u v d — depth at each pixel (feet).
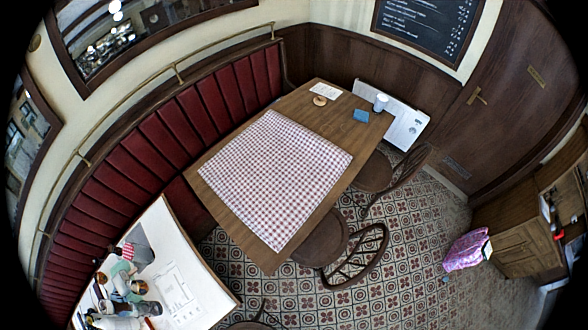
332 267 3.939
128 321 0.969
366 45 4.027
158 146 2.962
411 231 4.319
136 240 1.932
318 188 2.506
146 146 2.701
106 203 2.230
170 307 1.461
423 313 2.895
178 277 1.738
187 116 3.269
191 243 2.036
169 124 2.951
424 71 3.385
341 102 3.605
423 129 4.508
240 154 2.843
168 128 3.042
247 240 2.110
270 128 3.144
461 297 2.840
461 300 2.779
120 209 2.626
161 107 2.607
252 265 3.966
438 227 4.284
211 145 4.593
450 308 2.745
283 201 2.400
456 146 4.189
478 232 2.830
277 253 2.026
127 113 2.225
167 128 2.997
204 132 3.859
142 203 3.172
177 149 3.432
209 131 3.969
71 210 1.353
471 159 3.936
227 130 4.451
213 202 2.393
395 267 3.802
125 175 2.521
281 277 3.815
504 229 2.347
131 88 2.092
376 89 4.590
